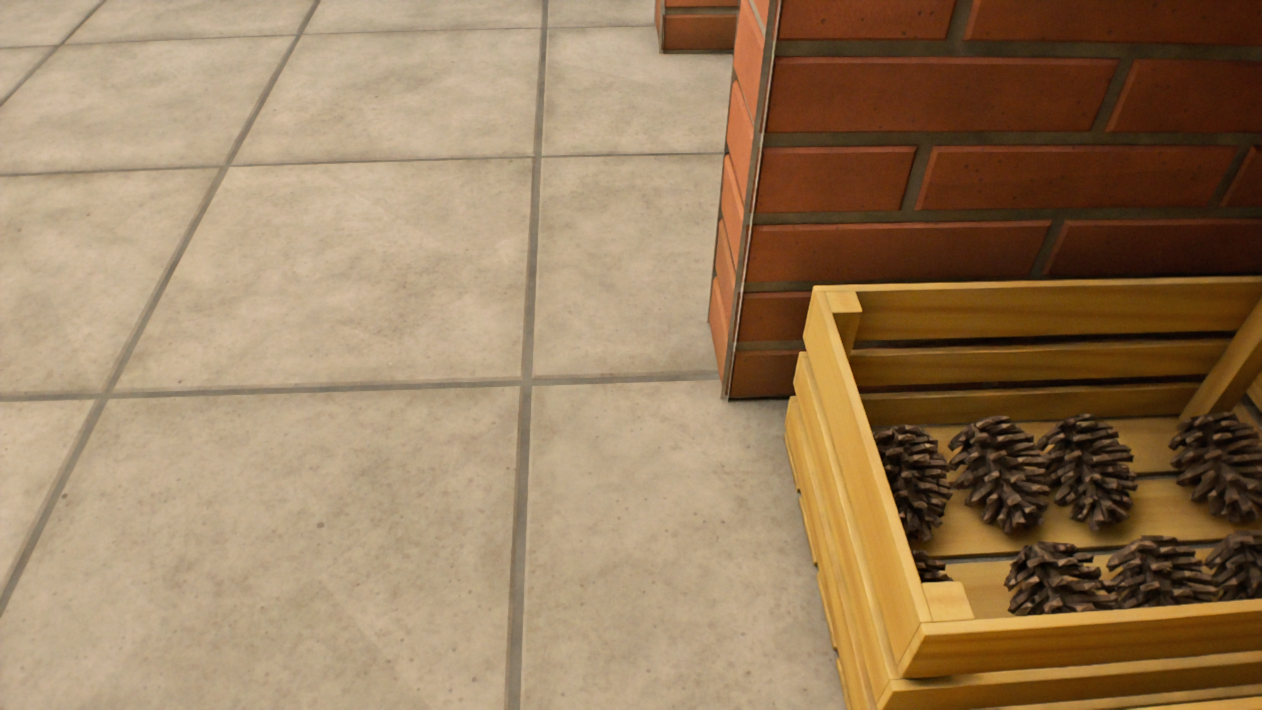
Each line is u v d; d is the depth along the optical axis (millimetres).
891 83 553
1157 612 434
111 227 958
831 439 607
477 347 819
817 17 519
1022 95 563
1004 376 696
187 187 1017
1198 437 660
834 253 653
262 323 841
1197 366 701
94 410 759
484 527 671
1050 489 634
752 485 703
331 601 623
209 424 745
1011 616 609
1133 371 701
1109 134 593
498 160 1061
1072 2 518
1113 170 610
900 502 639
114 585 628
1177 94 567
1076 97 566
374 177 1032
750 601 627
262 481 701
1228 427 660
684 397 774
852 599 548
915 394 712
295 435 737
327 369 796
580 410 762
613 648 599
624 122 1133
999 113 572
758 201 615
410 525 672
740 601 627
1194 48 548
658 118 1141
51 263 909
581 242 940
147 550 651
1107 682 488
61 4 1438
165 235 947
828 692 577
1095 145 597
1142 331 667
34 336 825
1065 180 615
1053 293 632
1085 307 645
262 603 620
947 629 428
